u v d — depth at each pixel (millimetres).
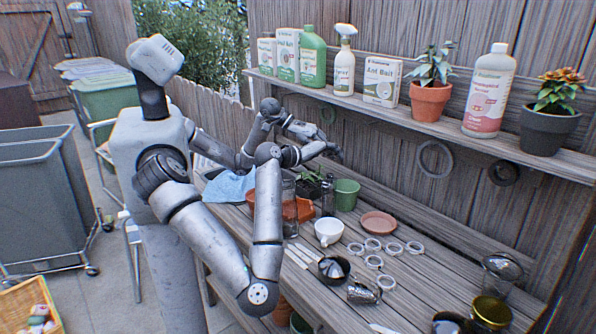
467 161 1049
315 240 1224
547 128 742
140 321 1959
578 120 737
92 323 1956
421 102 969
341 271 1018
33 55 4883
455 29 1019
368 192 1431
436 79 1047
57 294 2145
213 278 1915
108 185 3336
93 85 3125
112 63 4172
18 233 2012
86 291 2162
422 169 1137
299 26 1558
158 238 1076
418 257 1139
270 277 750
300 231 1270
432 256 1142
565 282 988
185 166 927
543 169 764
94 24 5041
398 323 918
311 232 1264
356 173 1467
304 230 1275
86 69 3680
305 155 919
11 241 2025
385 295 1001
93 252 2484
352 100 1200
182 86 2957
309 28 1287
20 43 4781
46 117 5179
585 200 823
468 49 1009
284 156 871
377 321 924
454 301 978
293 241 1221
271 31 1732
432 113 978
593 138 776
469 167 1115
